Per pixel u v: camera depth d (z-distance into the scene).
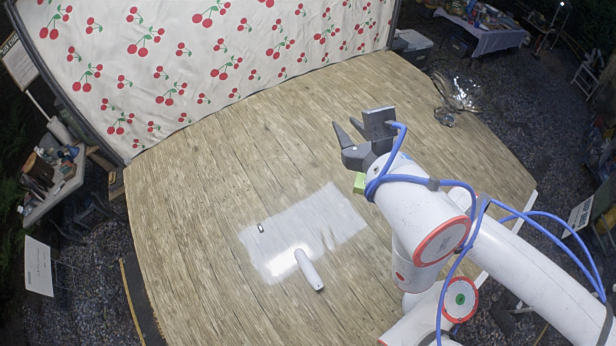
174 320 0.576
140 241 0.709
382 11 1.071
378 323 0.584
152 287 0.626
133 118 0.777
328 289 0.645
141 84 0.711
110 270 1.436
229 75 0.925
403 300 0.608
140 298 1.339
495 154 0.895
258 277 0.665
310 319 0.599
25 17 0.192
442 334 0.349
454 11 2.261
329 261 0.690
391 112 0.292
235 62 0.898
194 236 0.729
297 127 0.967
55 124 0.995
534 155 2.010
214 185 0.831
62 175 1.056
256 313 0.607
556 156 2.003
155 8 0.534
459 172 0.846
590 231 1.336
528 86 2.817
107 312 1.238
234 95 1.024
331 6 0.914
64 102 0.491
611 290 0.333
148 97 0.771
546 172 1.878
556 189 1.757
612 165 1.516
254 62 0.956
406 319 0.447
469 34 2.789
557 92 2.901
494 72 2.889
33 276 0.745
